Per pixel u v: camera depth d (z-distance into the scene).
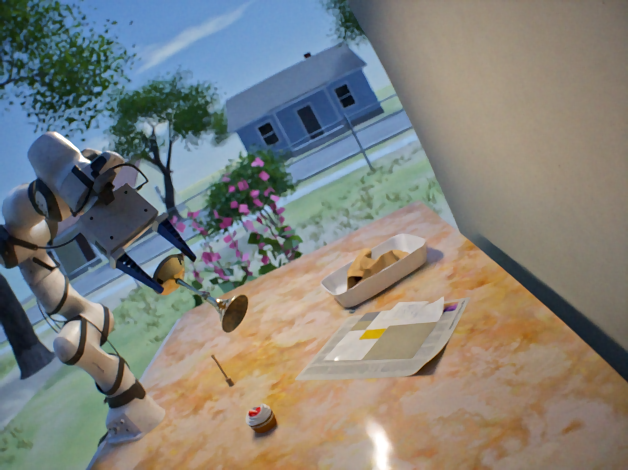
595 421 0.549
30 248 1.086
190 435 1.112
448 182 2.542
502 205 1.723
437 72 1.695
